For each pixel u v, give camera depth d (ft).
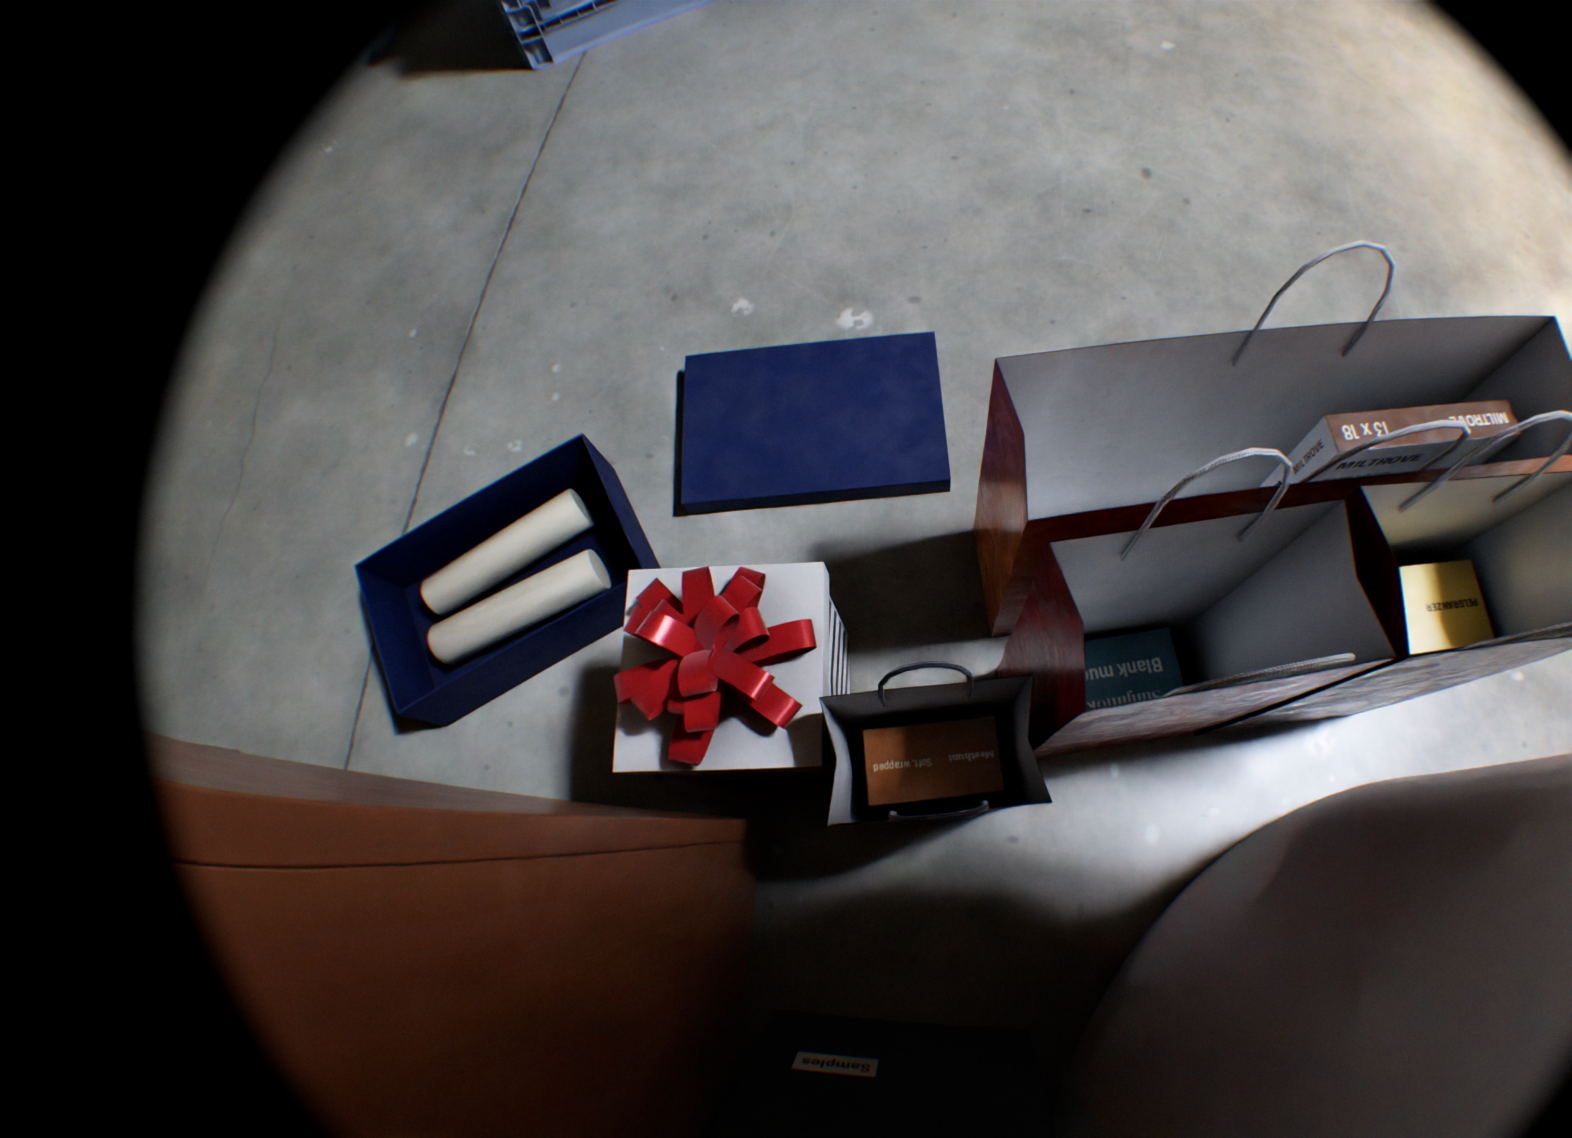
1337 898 1.433
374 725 2.440
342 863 0.568
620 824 1.160
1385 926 1.202
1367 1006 1.059
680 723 1.619
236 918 0.442
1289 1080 1.090
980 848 2.292
